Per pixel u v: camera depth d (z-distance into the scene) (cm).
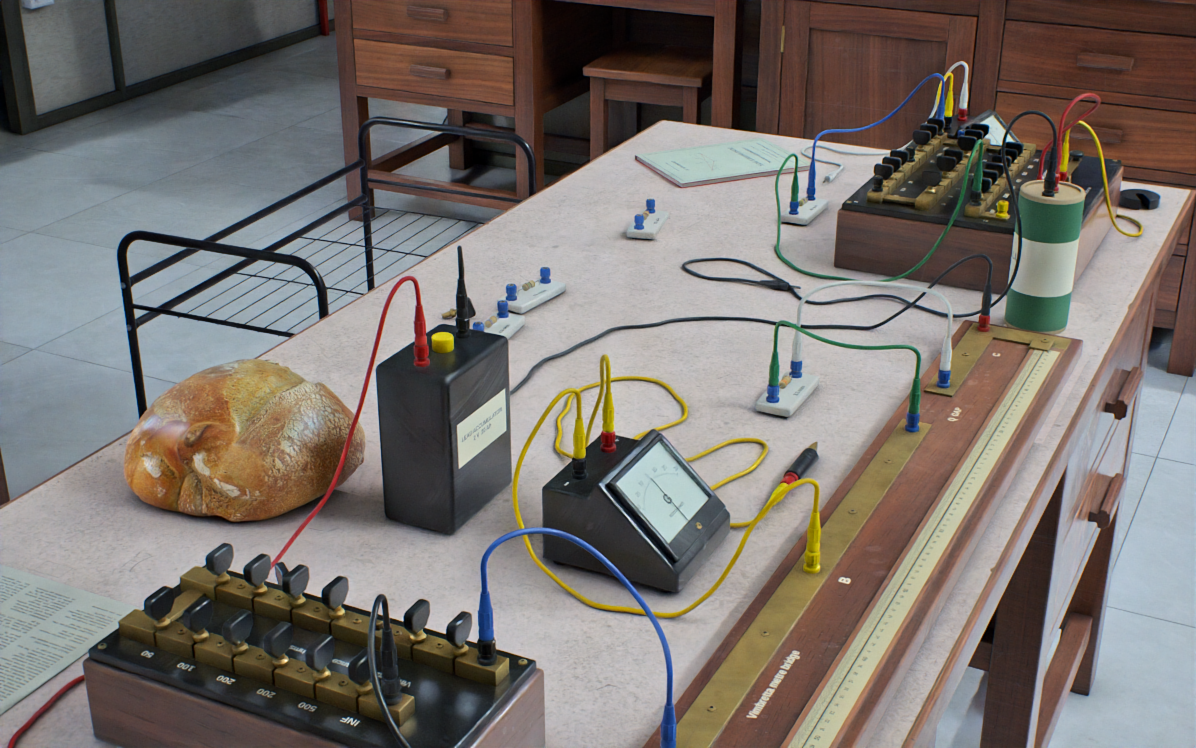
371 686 98.3
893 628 115.4
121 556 129.1
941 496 133.4
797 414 153.0
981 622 123.0
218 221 446.2
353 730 96.8
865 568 123.7
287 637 100.6
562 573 126.7
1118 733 236.7
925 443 143.1
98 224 443.7
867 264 187.0
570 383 159.4
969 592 124.3
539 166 415.8
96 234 436.2
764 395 154.1
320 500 137.5
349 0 419.0
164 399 137.1
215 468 132.0
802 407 154.4
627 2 383.9
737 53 377.7
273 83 586.6
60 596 123.4
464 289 131.7
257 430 133.1
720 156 227.6
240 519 133.4
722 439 148.2
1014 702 184.8
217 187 474.1
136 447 136.0
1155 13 326.4
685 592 124.2
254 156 502.9
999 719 186.6
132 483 135.9
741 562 128.3
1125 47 331.2
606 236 199.0
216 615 108.3
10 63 513.5
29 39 521.8
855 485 135.4
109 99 556.4
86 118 542.8
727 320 174.3
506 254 193.1
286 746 98.7
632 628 119.7
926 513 131.6
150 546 130.5
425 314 175.8
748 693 108.9
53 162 496.7
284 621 107.4
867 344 168.3
